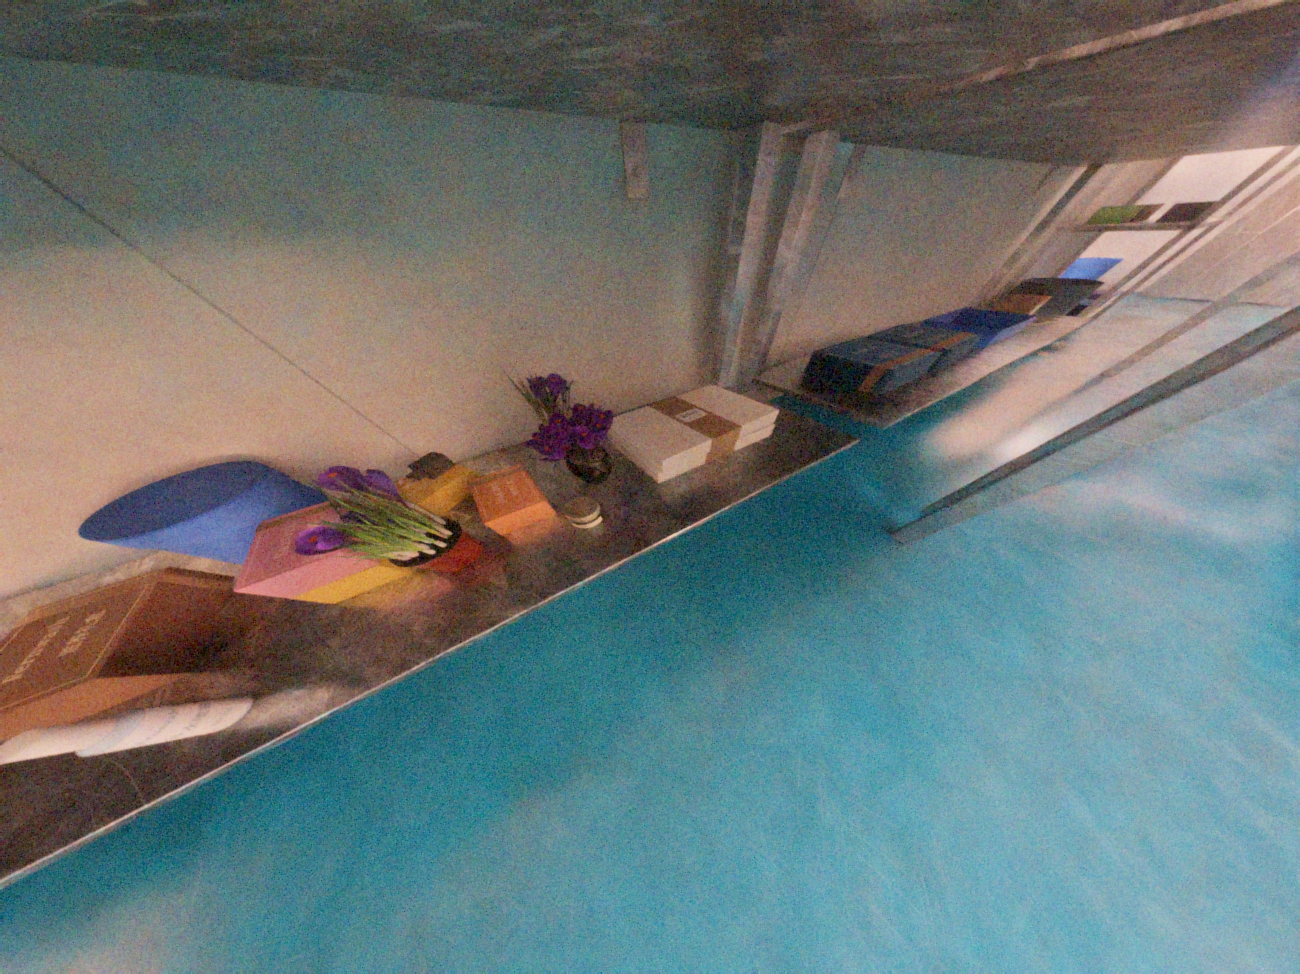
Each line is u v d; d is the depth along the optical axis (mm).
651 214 456
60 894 318
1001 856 313
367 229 326
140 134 233
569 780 369
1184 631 470
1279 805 332
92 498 376
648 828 337
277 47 197
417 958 281
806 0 179
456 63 225
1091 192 1208
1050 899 292
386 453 527
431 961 280
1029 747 376
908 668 446
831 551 608
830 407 702
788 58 241
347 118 271
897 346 788
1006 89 325
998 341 978
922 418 991
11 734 255
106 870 329
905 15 197
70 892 318
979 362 858
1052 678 430
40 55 193
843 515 681
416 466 438
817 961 273
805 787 357
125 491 387
